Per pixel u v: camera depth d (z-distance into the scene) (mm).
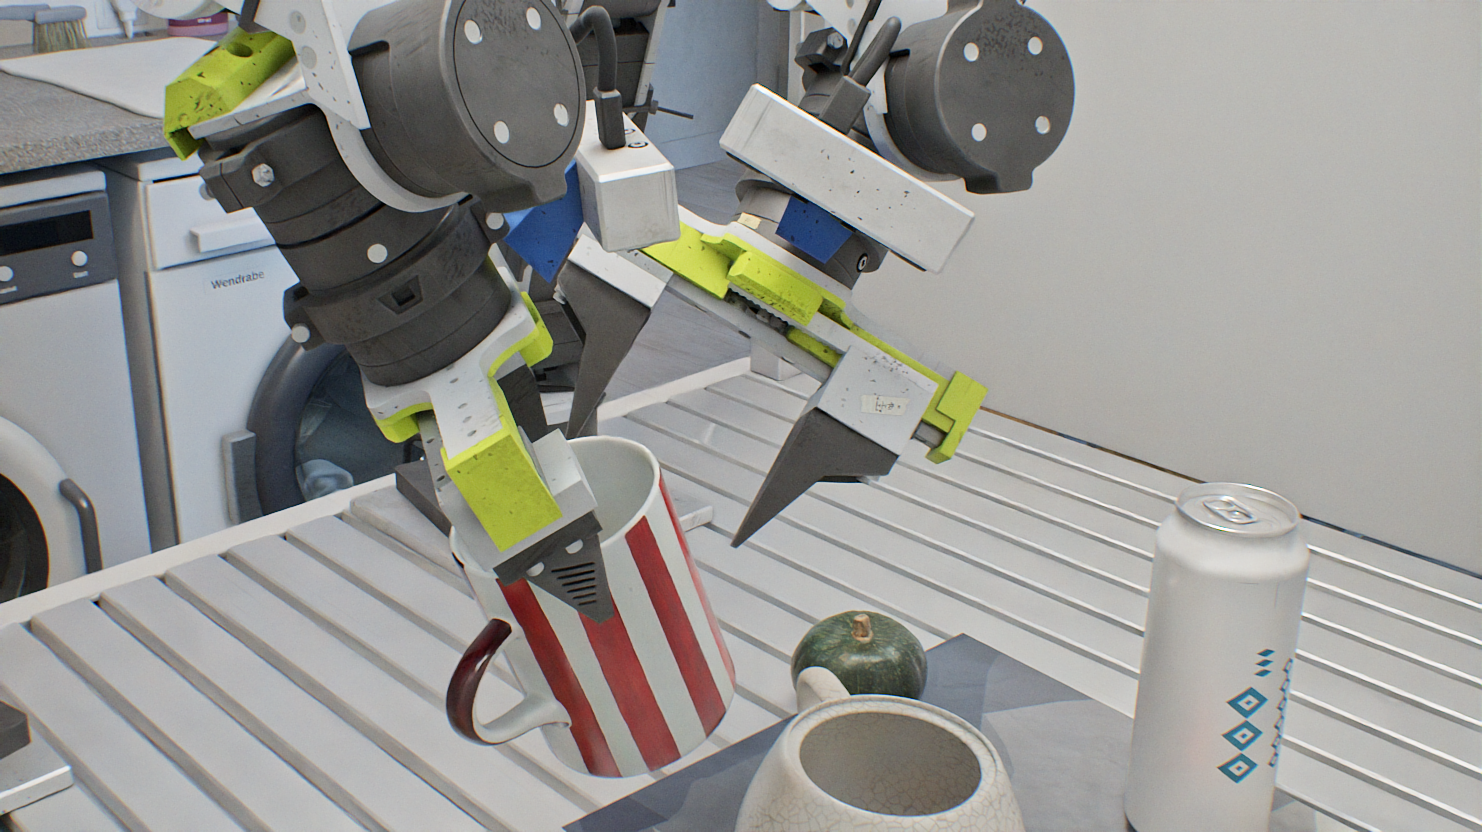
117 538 1963
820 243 602
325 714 889
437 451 502
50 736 874
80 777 852
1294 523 715
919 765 775
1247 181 1088
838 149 562
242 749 858
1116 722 878
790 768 695
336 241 498
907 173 619
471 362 516
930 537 1087
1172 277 1148
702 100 5415
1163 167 1133
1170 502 1146
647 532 561
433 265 505
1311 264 1069
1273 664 725
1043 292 1234
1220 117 1092
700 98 5407
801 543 1080
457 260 510
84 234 1830
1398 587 1020
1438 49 976
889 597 1010
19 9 2202
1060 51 592
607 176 493
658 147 5321
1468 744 858
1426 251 1010
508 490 470
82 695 908
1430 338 1022
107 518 1947
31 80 2073
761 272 613
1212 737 737
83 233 1829
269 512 2053
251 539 1096
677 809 807
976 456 1213
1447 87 978
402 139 456
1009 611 993
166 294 1922
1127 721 879
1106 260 1185
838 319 632
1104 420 1220
